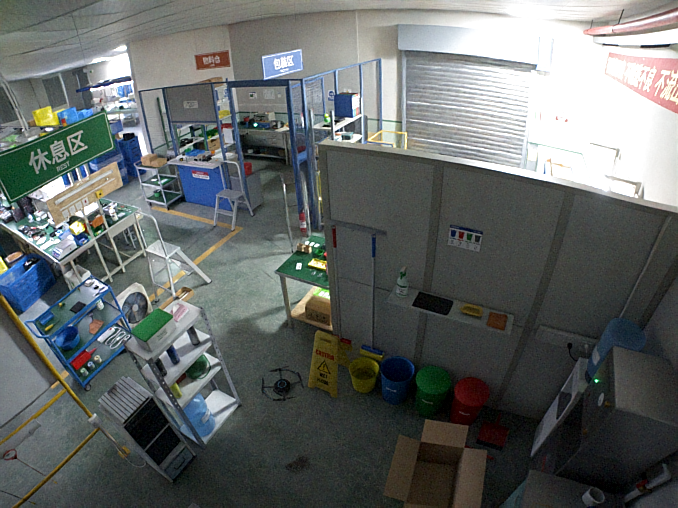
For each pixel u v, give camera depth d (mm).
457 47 5320
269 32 6980
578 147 5419
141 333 2184
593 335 2143
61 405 3062
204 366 2752
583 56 4602
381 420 3009
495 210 2088
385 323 3040
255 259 5090
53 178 1558
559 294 2140
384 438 2862
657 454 1313
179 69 6588
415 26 5433
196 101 5475
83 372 3193
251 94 8066
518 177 1910
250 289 4565
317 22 6425
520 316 2375
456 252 2372
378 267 2758
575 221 1859
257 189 6194
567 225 1898
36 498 2310
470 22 5206
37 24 1543
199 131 7601
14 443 1811
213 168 5673
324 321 3735
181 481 2533
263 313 4201
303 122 5183
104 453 2673
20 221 5166
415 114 6583
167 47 6134
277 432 2958
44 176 1507
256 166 8026
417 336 2941
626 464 1431
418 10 5487
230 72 7867
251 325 4049
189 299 4456
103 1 1280
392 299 2615
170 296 4518
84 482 2424
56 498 2308
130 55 5518
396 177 2296
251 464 2702
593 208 1763
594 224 1803
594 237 1839
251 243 5433
